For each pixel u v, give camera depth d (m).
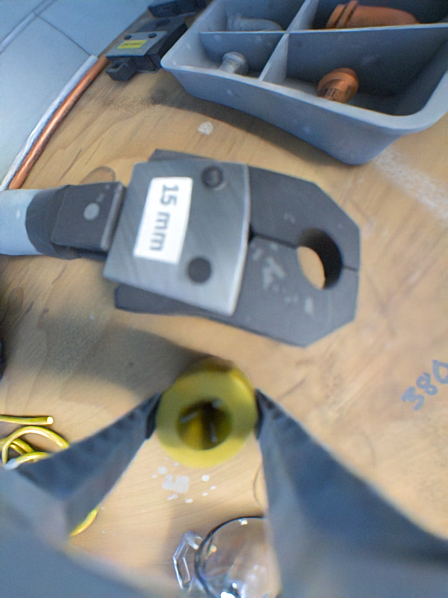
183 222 0.069
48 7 0.095
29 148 0.255
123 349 0.134
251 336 0.073
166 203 0.076
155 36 0.074
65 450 0.058
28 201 0.140
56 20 0.117
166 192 0.076
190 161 0.067
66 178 0.201
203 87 0.069
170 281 0.072
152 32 0.075
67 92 0.206
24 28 0.123
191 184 0.067
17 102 0.220
